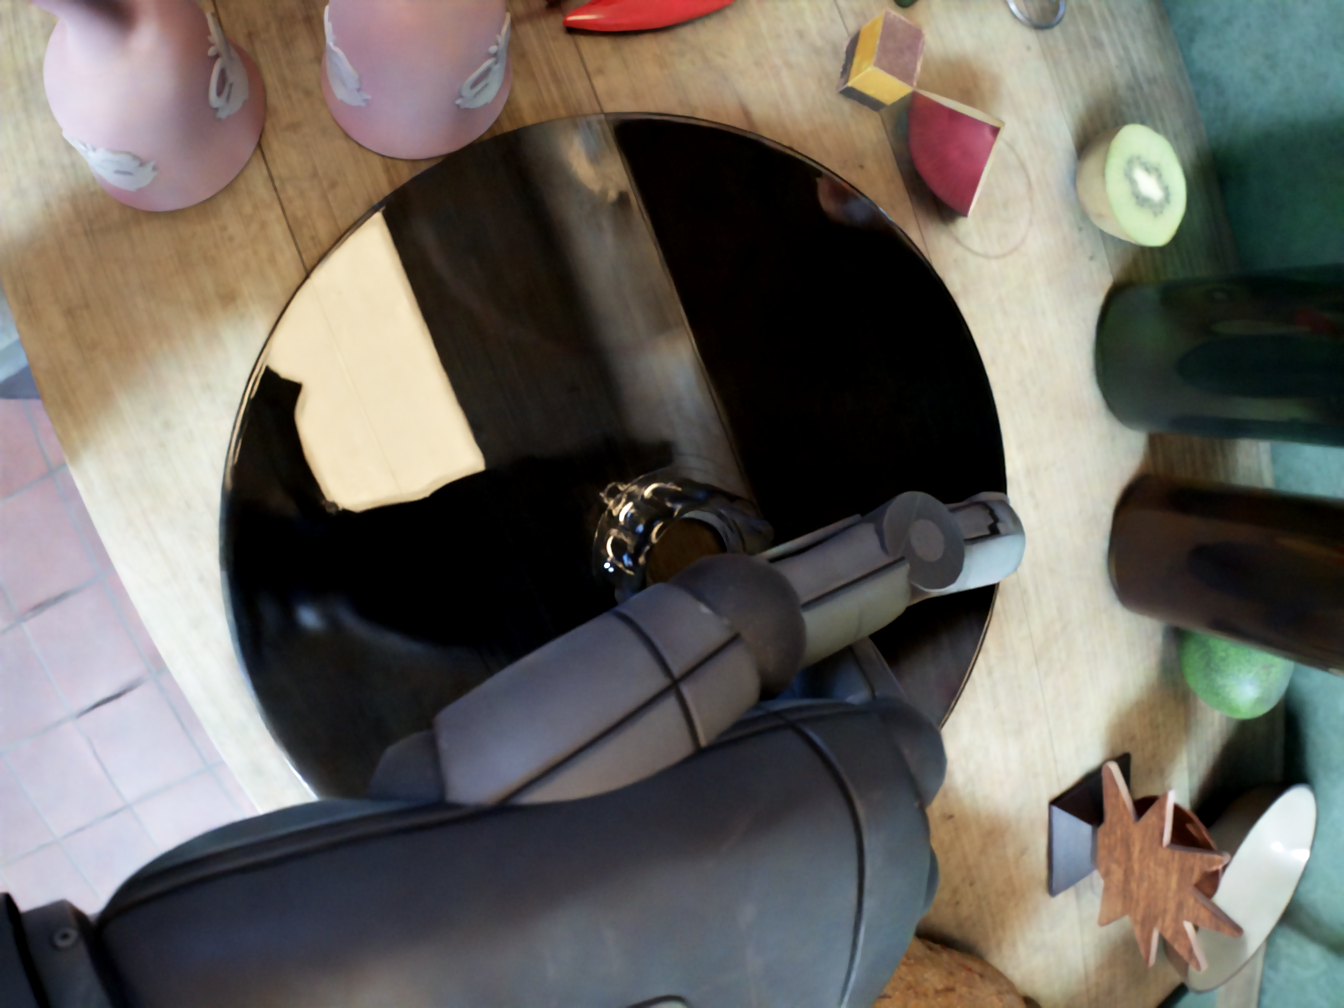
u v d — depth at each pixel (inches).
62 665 31.50
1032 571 12.88
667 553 10.34
